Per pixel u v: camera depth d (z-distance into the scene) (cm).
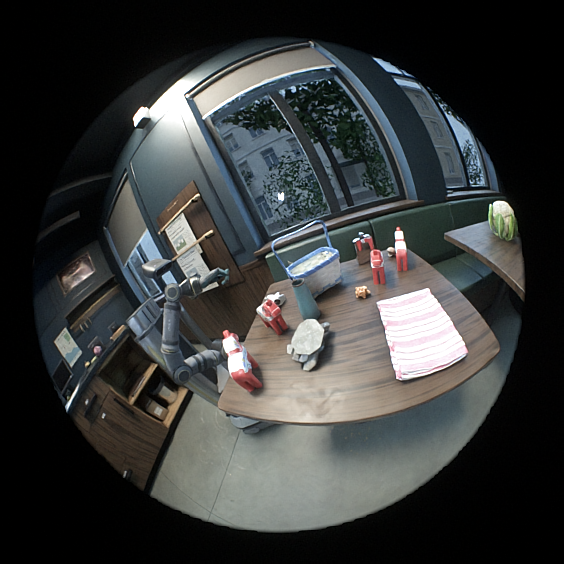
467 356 11.1
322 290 51.2
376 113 44.0
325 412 20.7
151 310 52.7
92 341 53.3
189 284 46.1
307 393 25.8
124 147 63.5
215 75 31.9
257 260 111.4
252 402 28.0
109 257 160.9
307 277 47.2
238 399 29.7
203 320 165.2
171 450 56.9
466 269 46.0
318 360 31.9
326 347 34.0
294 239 95.9
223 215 98.1
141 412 59.5
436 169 45.4
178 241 111.1
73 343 72.8
